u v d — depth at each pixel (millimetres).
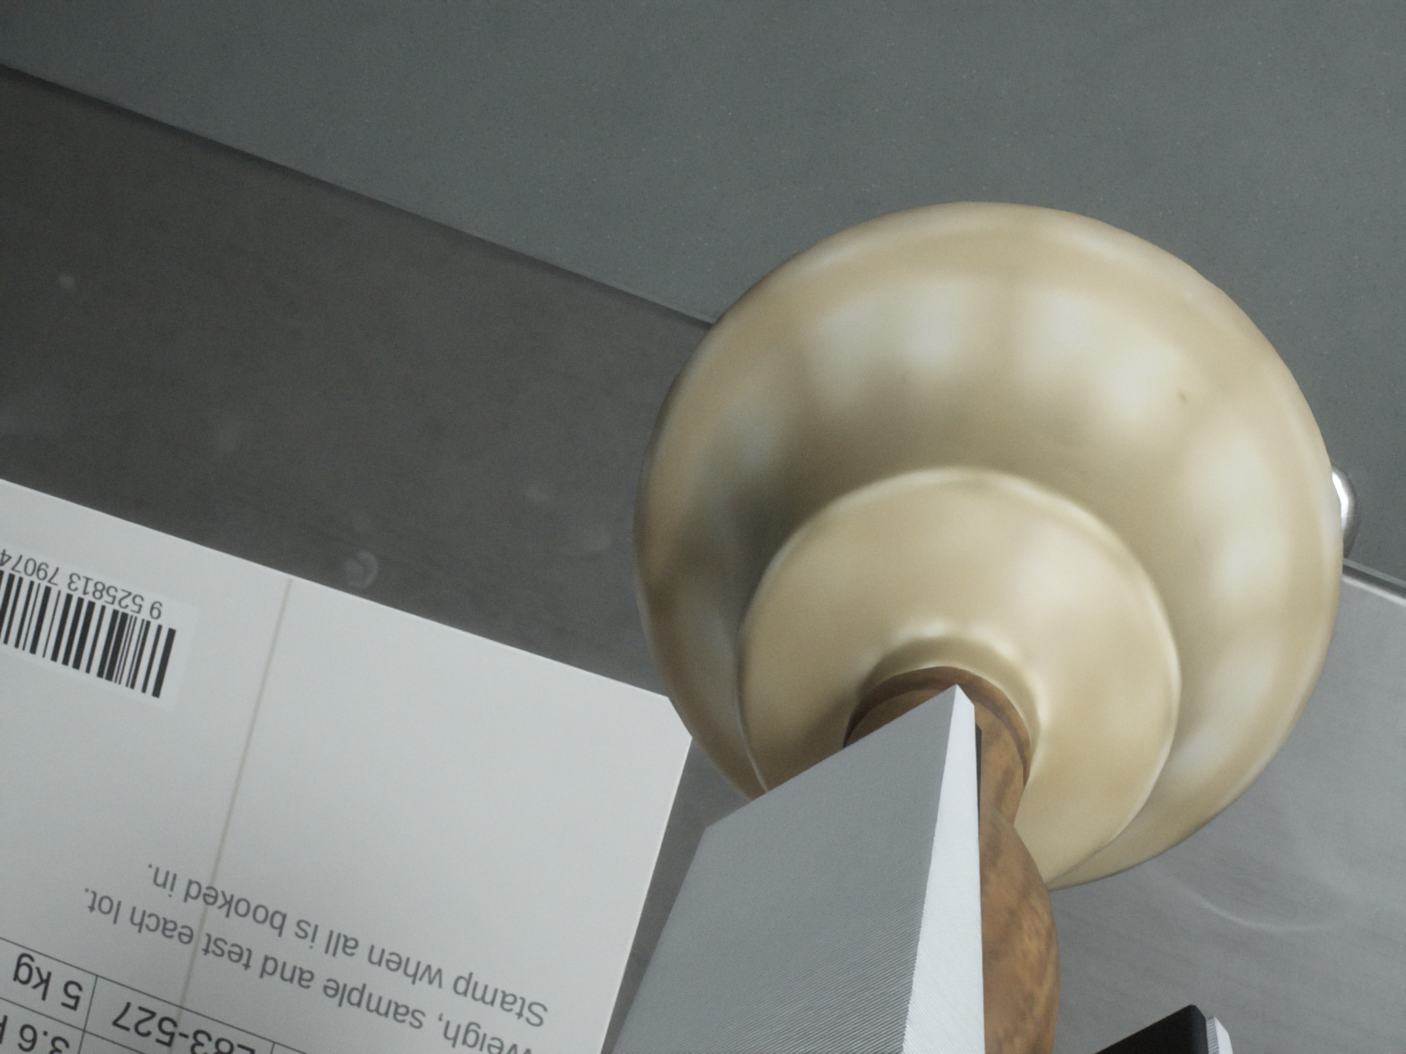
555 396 637
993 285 293
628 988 641
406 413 645
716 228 1500
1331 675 605
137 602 659
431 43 1527
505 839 643
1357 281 1432
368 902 651
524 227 1522
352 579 649
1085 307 292
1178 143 1448
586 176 1513
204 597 656
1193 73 1444
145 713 660
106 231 658
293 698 652
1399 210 1426
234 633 654
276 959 657
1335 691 605
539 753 641
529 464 639
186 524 657
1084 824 261
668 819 637
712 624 301
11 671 667
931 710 177
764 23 1489
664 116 1503
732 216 1498
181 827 660
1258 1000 612
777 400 296
